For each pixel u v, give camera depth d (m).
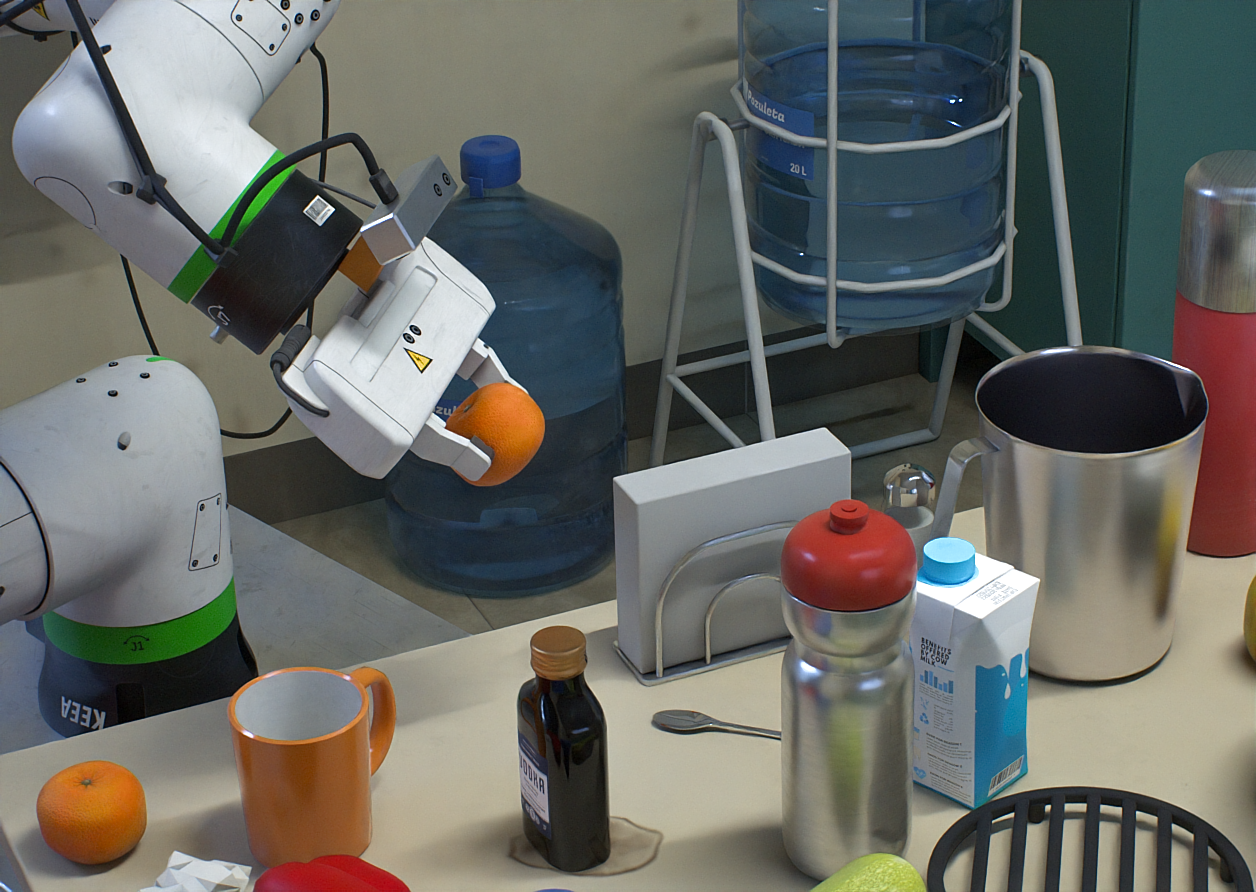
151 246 1.811
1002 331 3.718
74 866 1.834
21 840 1.858
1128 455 1.880
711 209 3.722
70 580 2.096
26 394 3.458
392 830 1.858
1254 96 3.397
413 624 2.345
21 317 3.416
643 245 3.704
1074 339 3.418
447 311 1.899
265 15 1.839
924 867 1.814
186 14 1.819
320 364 1.780
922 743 1.861
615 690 1.983
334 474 3.664
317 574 2.411
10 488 2.064
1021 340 3.679
